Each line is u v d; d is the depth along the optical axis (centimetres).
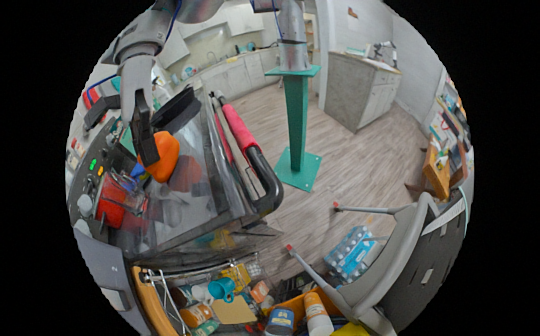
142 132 9.2
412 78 72.8
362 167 104.6
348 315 11.4
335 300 19.1
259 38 167.0
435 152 41.2
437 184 33.9
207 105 30.0
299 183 108.9
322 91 136.3
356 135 126.2
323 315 15.4
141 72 5.5
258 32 152.3
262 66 190.4
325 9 32.1
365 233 60.3
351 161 110.6
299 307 28.9
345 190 97.9
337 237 80.3
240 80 197.4
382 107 109.6
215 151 18.1
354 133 128.3
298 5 12.8
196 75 146.4
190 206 14.2
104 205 9.8
